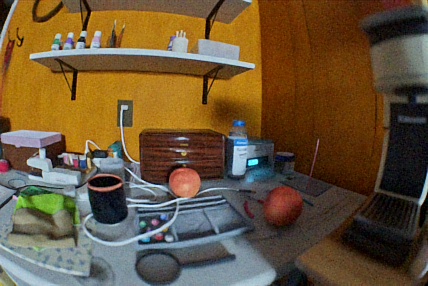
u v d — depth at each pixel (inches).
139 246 7.51
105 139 24.04
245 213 12.97
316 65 20.85
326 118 19.51
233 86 31.78
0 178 6.92
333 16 16.50
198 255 7.87
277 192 11.12
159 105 27.15
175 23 27.39
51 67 17.56
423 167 3.27
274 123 30.24
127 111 25.09
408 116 4.75
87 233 7.33
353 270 2.92
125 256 6.69
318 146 20.58
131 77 25.30
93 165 19.95
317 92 20.99
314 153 21.15
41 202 7.41
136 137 25.94
